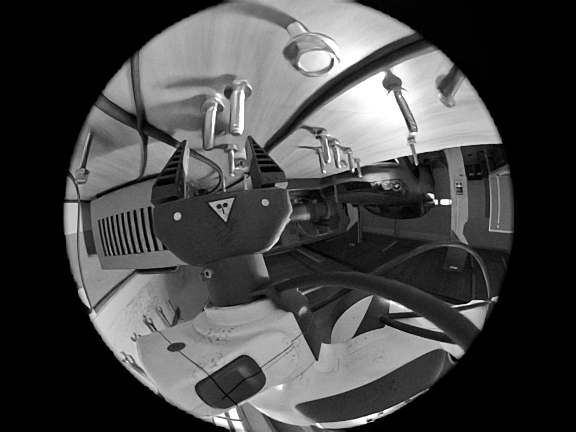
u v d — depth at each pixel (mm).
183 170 102
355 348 57
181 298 639
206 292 1246
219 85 62
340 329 97
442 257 2671
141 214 168
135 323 152
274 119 130
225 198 91
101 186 84
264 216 98
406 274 2852
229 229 85
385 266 89
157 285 429
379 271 90
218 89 66
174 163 90
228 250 79
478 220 1670
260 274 84
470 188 1967
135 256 153
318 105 98
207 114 77
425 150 191
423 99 56
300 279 57
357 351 53
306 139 195
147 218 171
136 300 227
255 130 149
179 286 681
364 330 69
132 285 222
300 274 4385
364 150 248
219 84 61
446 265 1493
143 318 212
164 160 148
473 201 1893
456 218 1334
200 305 921
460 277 1378
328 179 2006
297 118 128
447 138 104
